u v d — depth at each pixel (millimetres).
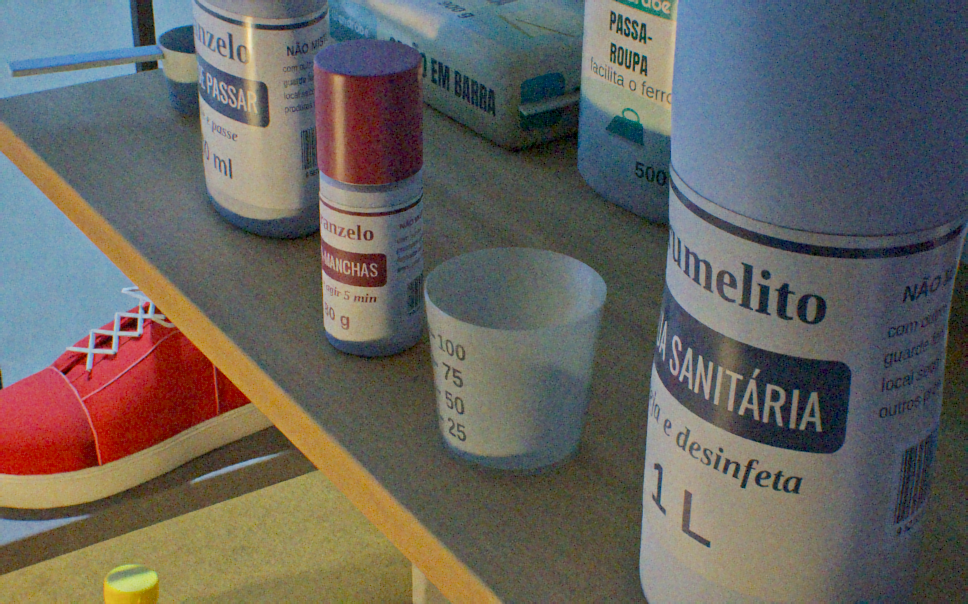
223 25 704
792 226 424
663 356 479
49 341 2900
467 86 838
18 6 2630
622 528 559
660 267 726
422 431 609
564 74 824
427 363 652
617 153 764
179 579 1187
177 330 1123
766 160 419
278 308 689
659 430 486
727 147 426
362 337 649
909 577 489
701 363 460
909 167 413
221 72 716
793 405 447
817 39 399
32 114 866
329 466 611
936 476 589
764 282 435
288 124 714
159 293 720
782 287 433
